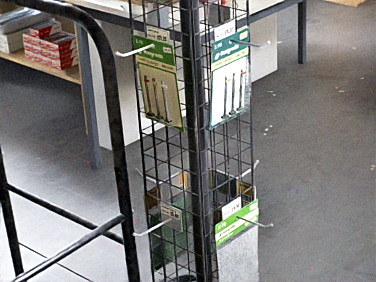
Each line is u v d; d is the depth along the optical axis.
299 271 3.252
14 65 5.221
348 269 3.244
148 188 3.854
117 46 4.010
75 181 3.944
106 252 3.434
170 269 3.310
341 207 3.626
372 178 3.820
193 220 2.042
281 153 4.068
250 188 2.010
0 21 4.870
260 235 3.479
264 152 4.086
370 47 5.159
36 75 5.063
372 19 5.577
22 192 2.346
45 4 1.956
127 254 2.112
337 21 5.576
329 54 5.096
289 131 4.260
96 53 4.001
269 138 4.207
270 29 4.796
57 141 4.305
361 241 3.400
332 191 3.743
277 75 4.867
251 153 1.978
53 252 3.453
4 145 4.299
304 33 4.912
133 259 2.117
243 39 1.817
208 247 2.069
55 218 3.676
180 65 4.350
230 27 1.798
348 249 3.358
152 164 4.044
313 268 3.263
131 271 2.132
